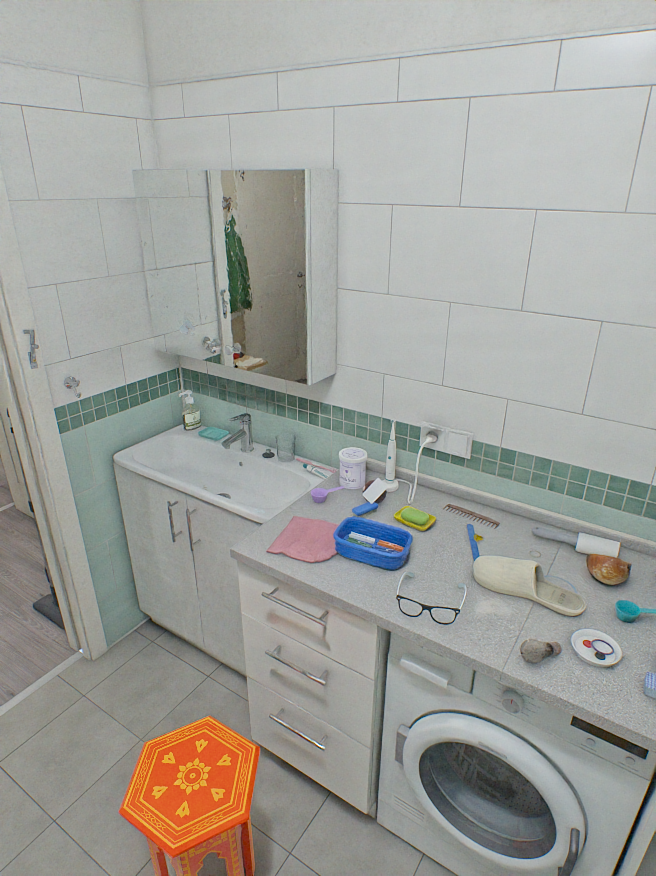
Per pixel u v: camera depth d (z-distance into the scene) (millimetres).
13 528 3113
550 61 1224
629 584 1366
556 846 1237
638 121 1176
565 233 1329
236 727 1990
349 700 1466
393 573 1397
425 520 1579
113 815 1705
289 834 1662
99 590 2210
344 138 1551
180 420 2363
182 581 2109
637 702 1052
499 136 1334
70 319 1831
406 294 1615
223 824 1219
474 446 1667
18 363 1719
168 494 1952
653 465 1405
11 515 3234
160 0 1721
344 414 1898
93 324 1907
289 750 1728
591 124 1224
